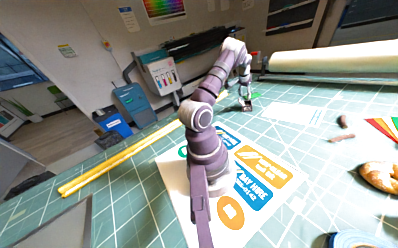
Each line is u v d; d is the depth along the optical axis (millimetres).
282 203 339
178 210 379
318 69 705
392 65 549
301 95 704
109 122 2180
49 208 498
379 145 411
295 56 755
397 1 4052
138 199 437
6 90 4007
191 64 2414
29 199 557
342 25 4871
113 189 494
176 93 2656
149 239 344
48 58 1844
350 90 645
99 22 1991
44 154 2627
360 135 448
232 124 640
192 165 340
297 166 405
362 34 3927
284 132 524
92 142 2602
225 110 761
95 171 565
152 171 517
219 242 307
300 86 780
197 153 324
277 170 407
